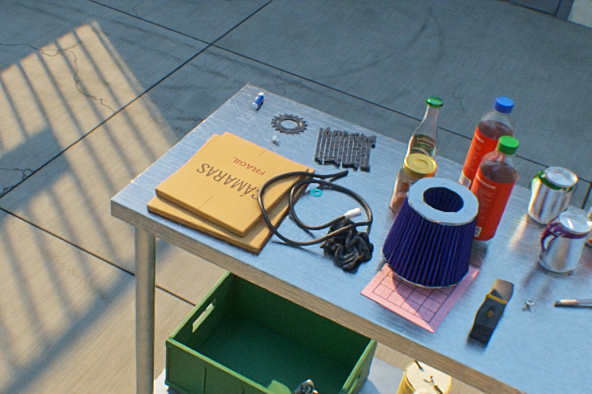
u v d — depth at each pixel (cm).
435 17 400.1
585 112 340.9
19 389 207.8
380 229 141.5
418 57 366.2
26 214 260.5
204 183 142.9
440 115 329.1
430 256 123.9
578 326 127.2
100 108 311.8
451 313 127.0
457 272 126.7
